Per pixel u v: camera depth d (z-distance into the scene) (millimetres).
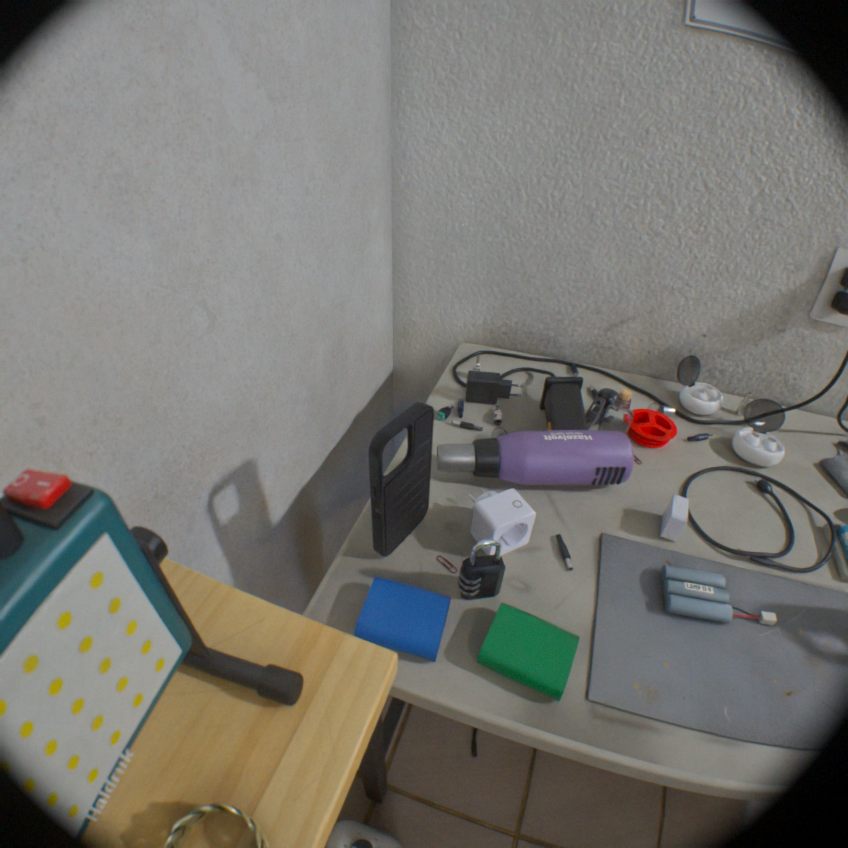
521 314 843
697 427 696
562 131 654
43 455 316
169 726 247
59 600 147
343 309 729
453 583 484
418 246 840
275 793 223
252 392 551
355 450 913
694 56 537
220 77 385
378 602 440
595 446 558
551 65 609
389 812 885
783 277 647
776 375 730
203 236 421
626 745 355
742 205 618
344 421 830
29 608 136
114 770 179
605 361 835
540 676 384
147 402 403
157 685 205
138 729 195
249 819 204
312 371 678
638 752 350
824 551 502
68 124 273
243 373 526
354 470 933
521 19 588
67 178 285
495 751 982
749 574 481
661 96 581
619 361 825
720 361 756
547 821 864
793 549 508
